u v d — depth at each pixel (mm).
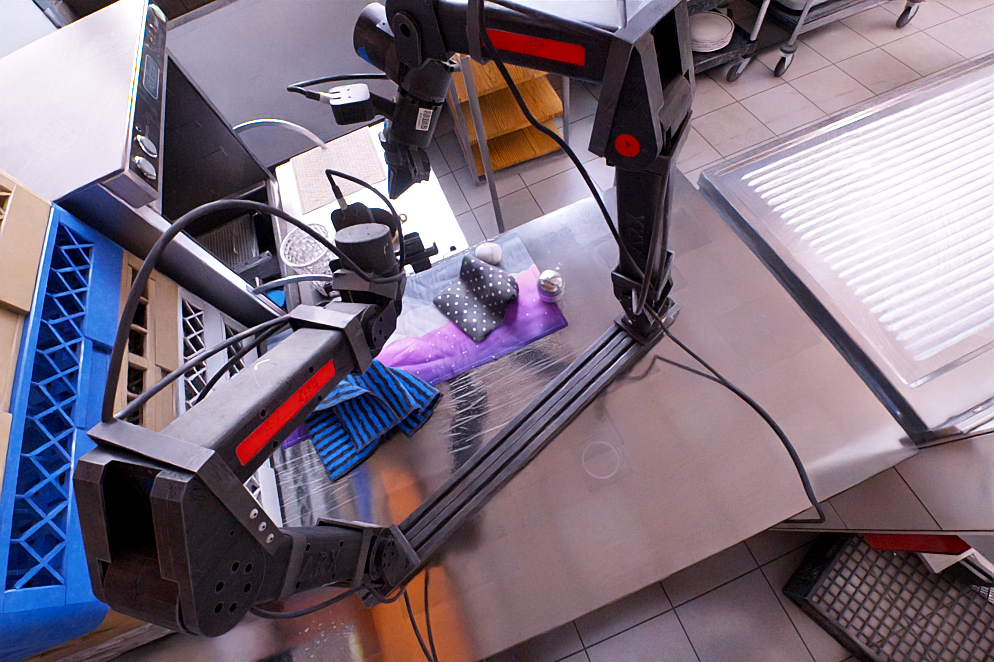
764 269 722
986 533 545
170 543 220
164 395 544
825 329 679
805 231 732
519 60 368
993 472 507
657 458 621
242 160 1086
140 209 566
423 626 574
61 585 333
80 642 392
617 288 586
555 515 609
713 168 814
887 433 583
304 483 688
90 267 500
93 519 232
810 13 1898
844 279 683
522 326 747
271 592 310
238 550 255
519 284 785
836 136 811
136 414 561
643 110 323
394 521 641
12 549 395
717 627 1197
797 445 597
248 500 258
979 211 693
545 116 1860
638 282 539
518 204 1995
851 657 1115
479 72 1719
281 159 2163
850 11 1888
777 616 1184
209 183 1102
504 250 824
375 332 426
